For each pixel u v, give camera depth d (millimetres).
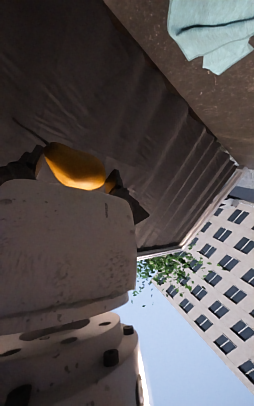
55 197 94
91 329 60
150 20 236
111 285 73
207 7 194
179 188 657
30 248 66
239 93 327
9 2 200
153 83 347
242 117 406
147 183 538
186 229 1020
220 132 529
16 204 79
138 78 333
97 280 71
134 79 324
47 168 326
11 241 65
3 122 260
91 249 80
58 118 285
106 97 314
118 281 77
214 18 202
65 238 77
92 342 51
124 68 299
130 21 247
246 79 287
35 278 60
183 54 276
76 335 56
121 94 322
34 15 213
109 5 233
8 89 242
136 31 261
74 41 239
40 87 250
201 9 200
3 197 79
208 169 724
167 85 428
